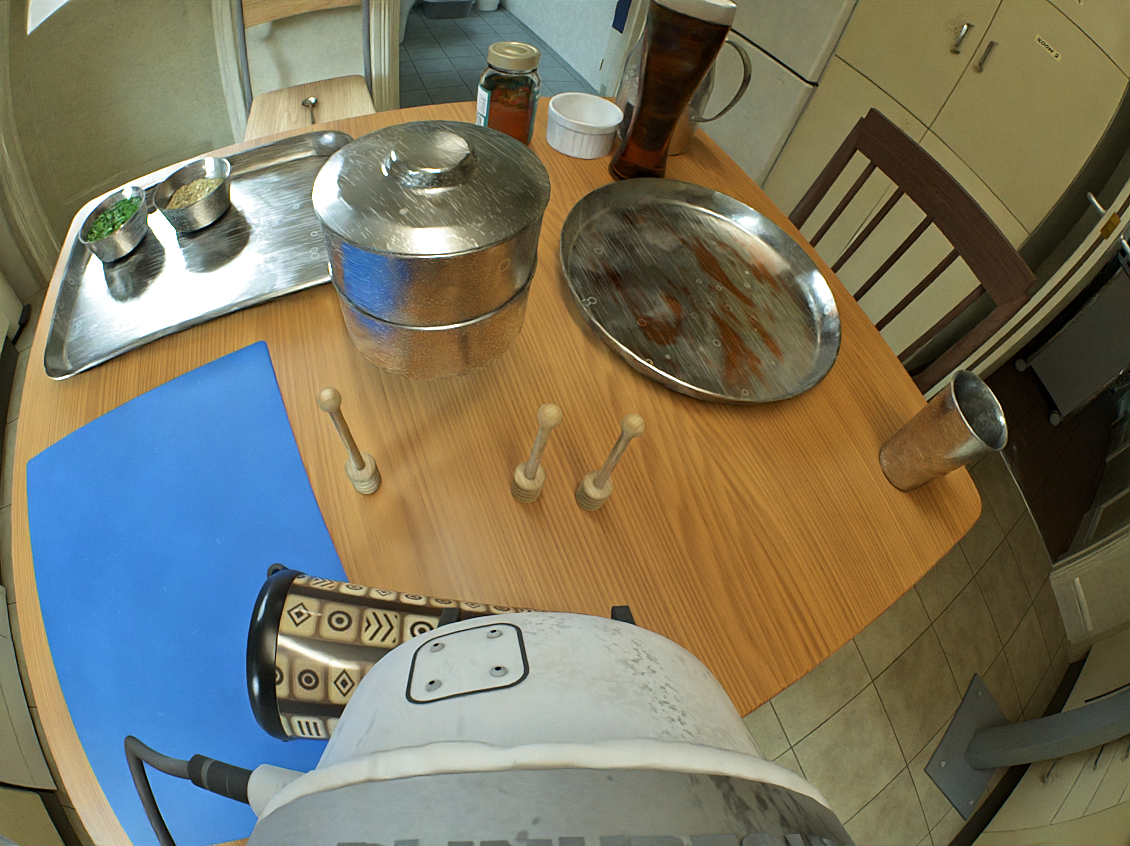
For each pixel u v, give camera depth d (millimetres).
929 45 839
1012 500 1432
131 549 248
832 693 996
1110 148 562
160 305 345
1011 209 842
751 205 572
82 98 768
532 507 330
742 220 532
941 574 1215
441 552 303
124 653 212
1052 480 1556
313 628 190
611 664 70
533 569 309
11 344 890
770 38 1261
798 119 1376
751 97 1445
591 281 443
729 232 528
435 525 311
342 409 337
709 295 465
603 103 550
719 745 55
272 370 338
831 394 436
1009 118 736
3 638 507
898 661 1058
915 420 367
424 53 2206
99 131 923
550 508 332
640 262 469
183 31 860
